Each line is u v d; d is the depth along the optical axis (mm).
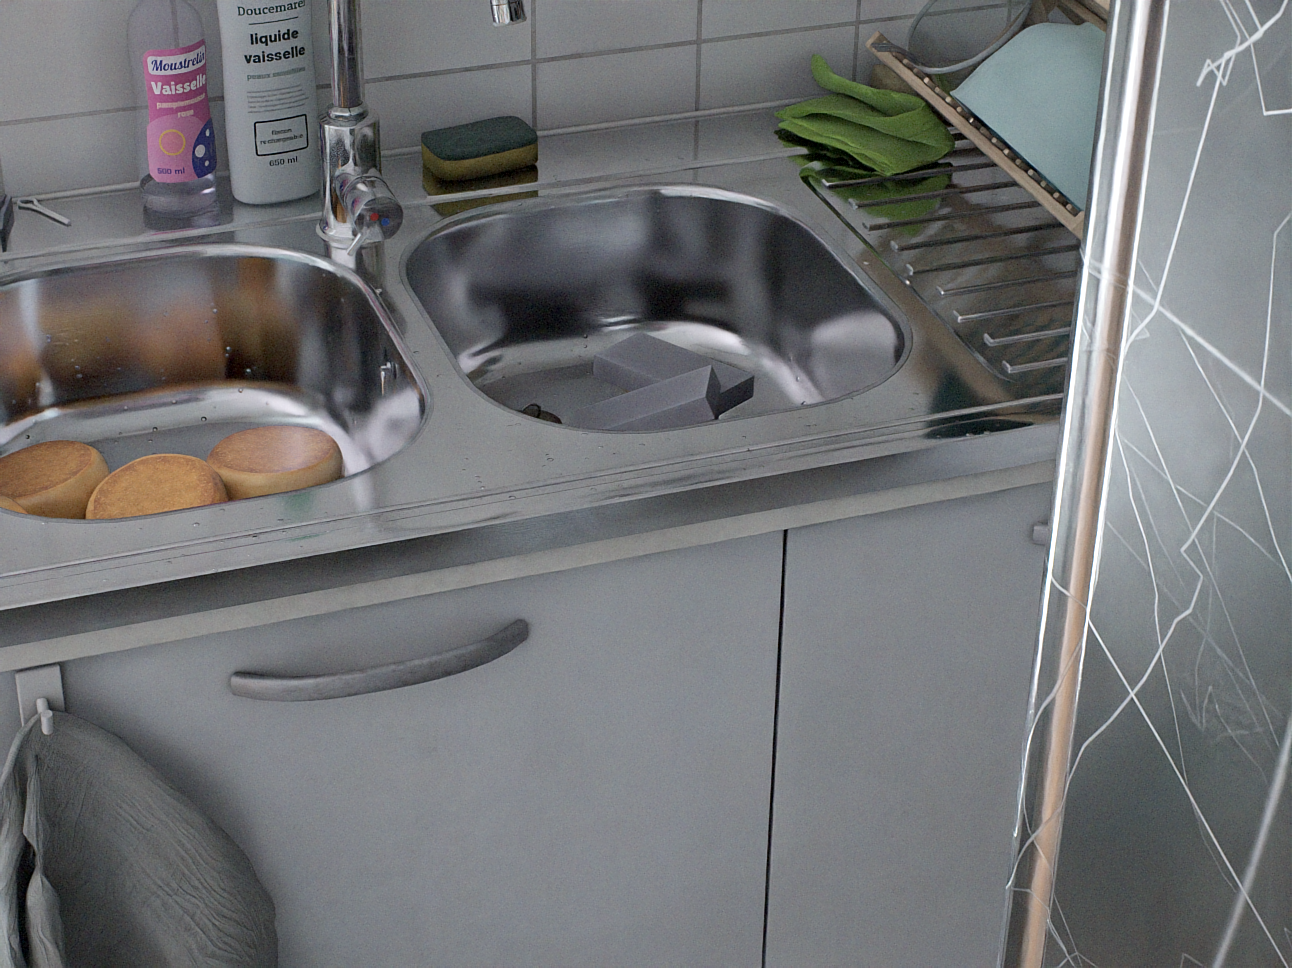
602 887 1887
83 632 1595
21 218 2043
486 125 2152
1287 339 152
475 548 1666
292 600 1643
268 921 1787
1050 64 1841
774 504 1733
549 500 1683
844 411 1801
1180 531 168
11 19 1998
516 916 1872
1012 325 1927
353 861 1792
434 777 1779
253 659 1677
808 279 2081
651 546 1721
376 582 1659
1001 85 1854
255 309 2040
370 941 1835
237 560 1615
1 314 1971
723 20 2213
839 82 2199
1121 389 172
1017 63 1857
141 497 1863
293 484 1897
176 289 2023
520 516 1667
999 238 2057
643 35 2194
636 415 1957
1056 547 184
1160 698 174
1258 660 161
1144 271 166
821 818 1929
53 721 1616
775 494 1729
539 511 1671
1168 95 160
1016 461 1788
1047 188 1879
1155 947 181
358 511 1672
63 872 1695
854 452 1744
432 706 1747
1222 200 156
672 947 1943
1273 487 156
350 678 1675
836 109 2193
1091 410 176
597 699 1795
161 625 1619
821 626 1832
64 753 1637
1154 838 178
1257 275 154
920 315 1930
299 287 2019
